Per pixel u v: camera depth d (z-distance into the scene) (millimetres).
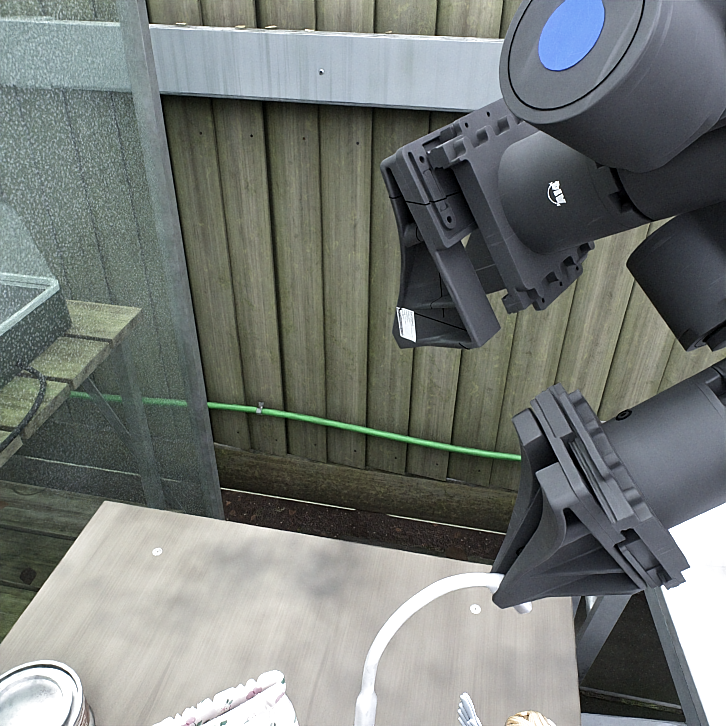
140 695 538
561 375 1385
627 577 337
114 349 1024
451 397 1463
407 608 350
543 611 608
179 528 686
